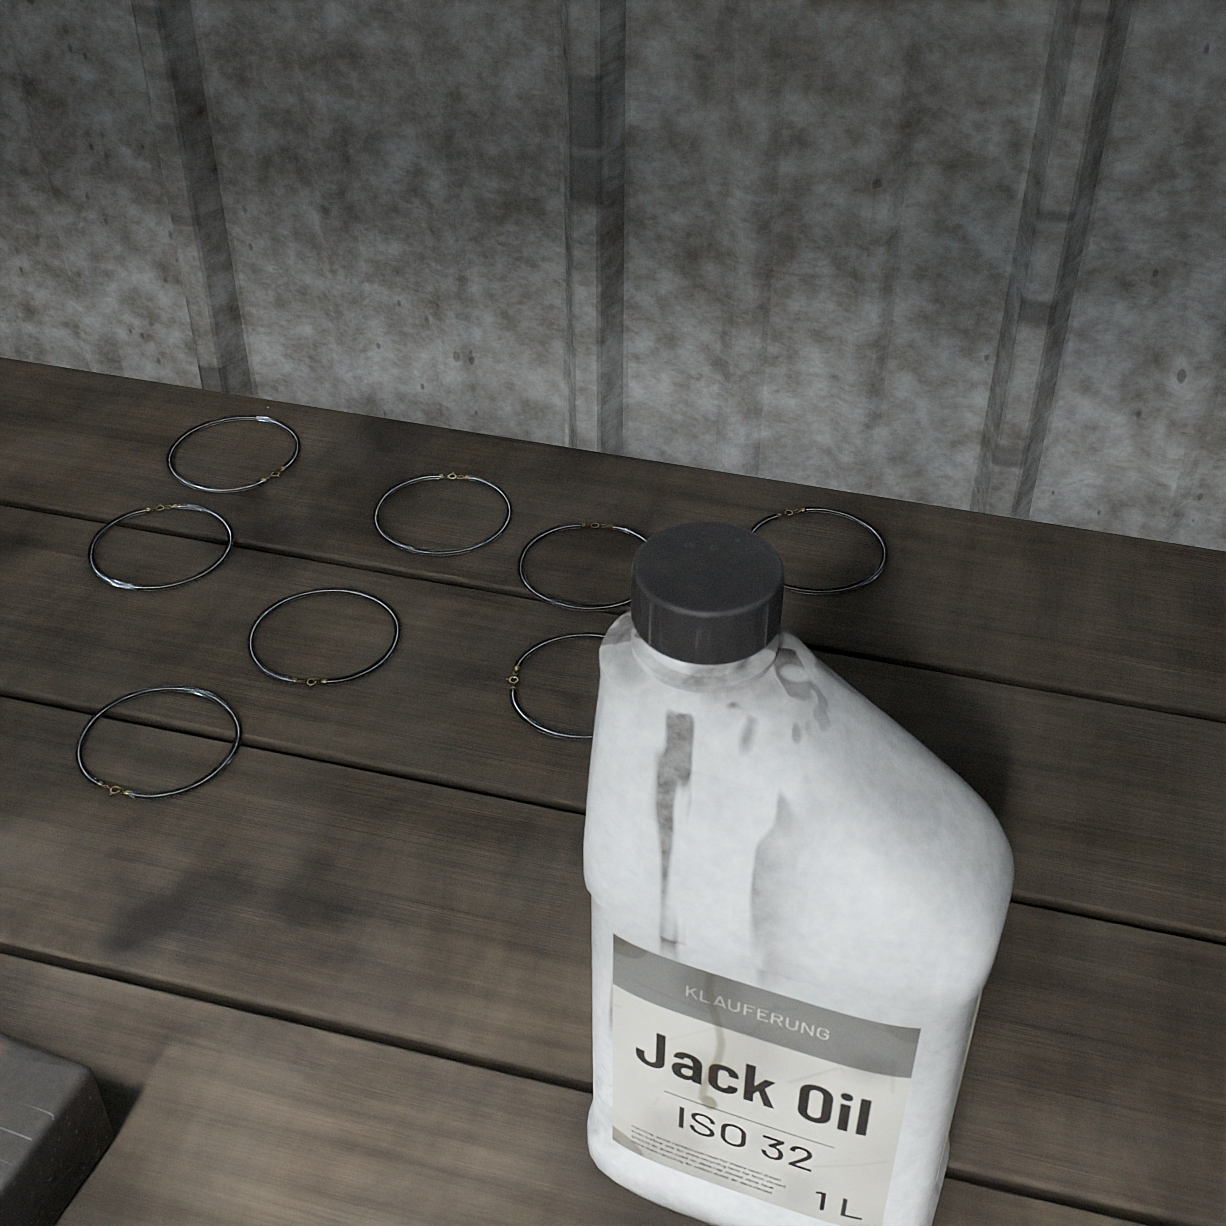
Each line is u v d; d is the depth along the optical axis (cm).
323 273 93.0
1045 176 76.9
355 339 94.9
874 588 77.1
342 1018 58.7
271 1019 58.7
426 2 81.0
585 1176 54.0
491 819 66.0
